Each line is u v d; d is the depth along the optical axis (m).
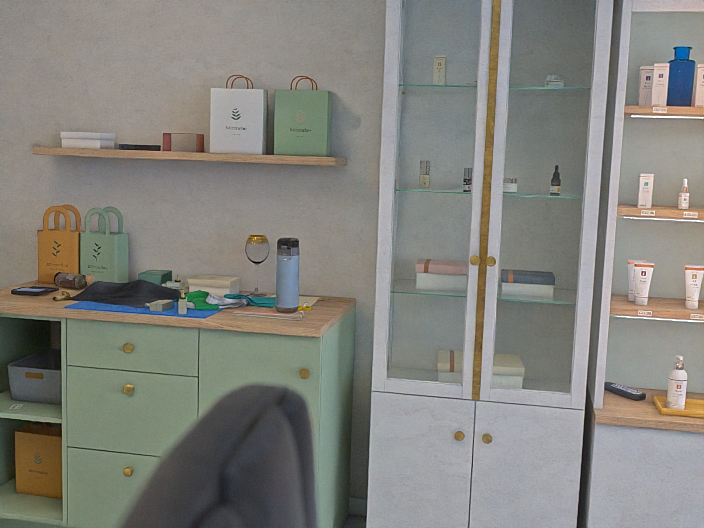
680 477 2.722
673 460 2.720
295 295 2.908
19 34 3.417
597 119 2.665
